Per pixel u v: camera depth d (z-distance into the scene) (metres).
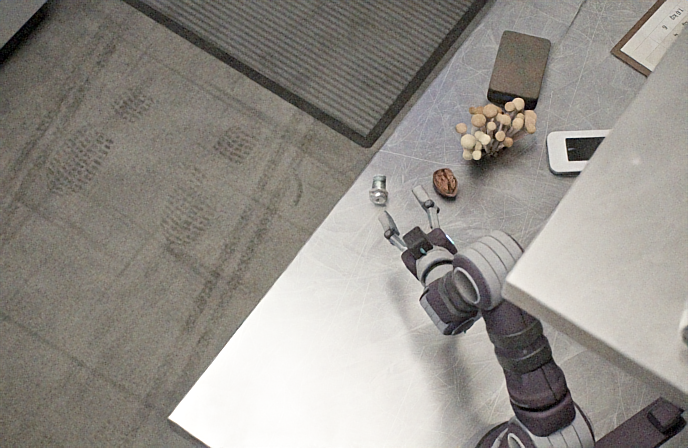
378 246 1.674
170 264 2.615
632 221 0.988
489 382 1.597
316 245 1.674
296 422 1.574
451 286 1.280
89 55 2.822
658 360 0.941
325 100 2.771
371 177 1.716
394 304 1.640
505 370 1.264
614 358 0.958
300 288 1.648
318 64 2.809
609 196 0.997
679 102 1.033
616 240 0.981
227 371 1.601
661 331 0.951
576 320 0.954
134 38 2.841
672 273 0.970
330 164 2.712
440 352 1.613
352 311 1.636
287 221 2.656
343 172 2.705
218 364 1.605
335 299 1.642
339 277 1.655
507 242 1.211
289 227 2.651
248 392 1.590
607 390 1.594
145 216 2.660
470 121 1.752
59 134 2.739
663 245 0.980
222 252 2.626
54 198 2.676
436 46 2.830
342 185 2.692
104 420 2.478
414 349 1.615
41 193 2.680
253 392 1.590
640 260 0.975
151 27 2.853
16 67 2.808
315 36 2.839
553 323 0.974
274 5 2.873
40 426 2.472
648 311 0.957
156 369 2.521
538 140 1.740
